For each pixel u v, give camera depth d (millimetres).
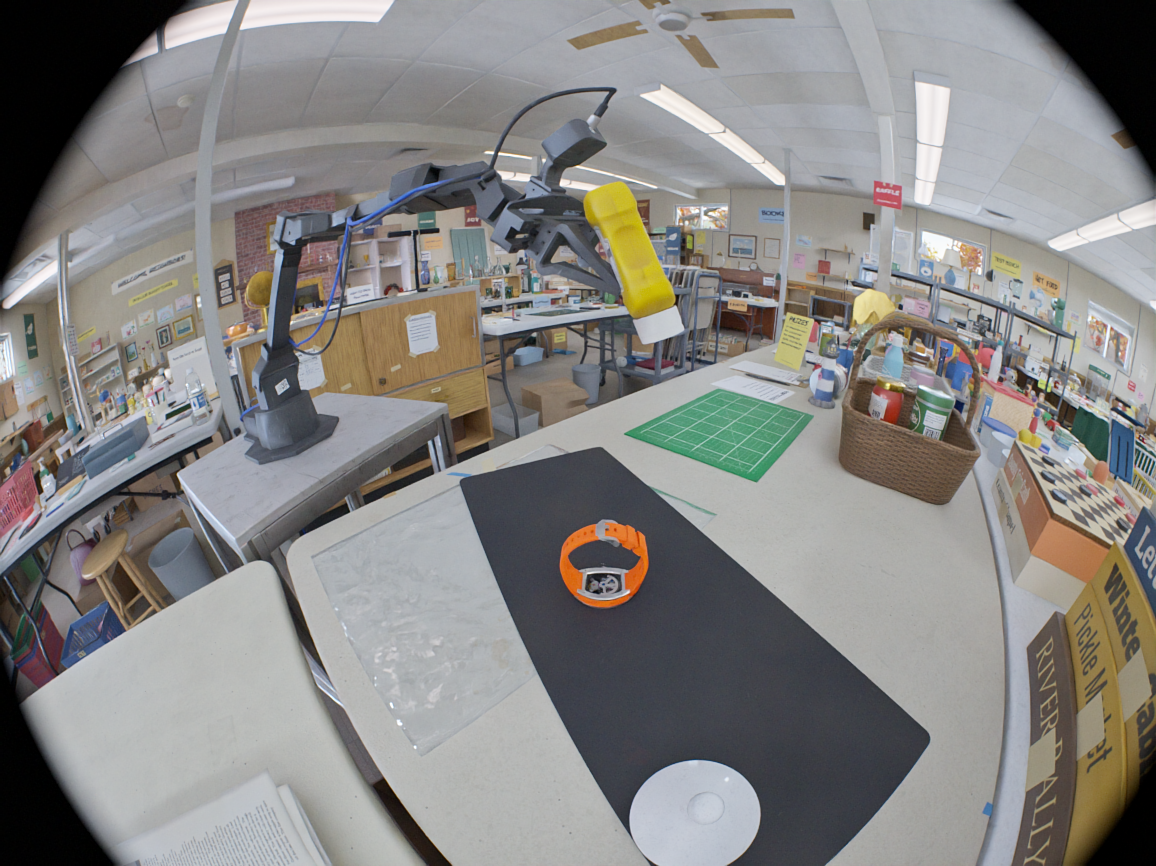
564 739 227
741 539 418
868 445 494
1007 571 310
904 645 264
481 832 159
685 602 338
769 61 1394
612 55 1600
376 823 149
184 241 2423
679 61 1624
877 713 211
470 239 6020
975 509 437
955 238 3468
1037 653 181
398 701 239
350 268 4553
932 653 247
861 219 4414
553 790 192
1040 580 254
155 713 136
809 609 321
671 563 384
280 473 490
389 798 548
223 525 362
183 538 986
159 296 2433
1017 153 943
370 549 396
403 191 311
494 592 352
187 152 957
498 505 475
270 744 173
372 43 963
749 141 3109
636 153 4058
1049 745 94
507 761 208
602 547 407
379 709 230
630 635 307
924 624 279
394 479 1781
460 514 462
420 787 181
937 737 175
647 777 198
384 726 218
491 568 377
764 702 241
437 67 1489
